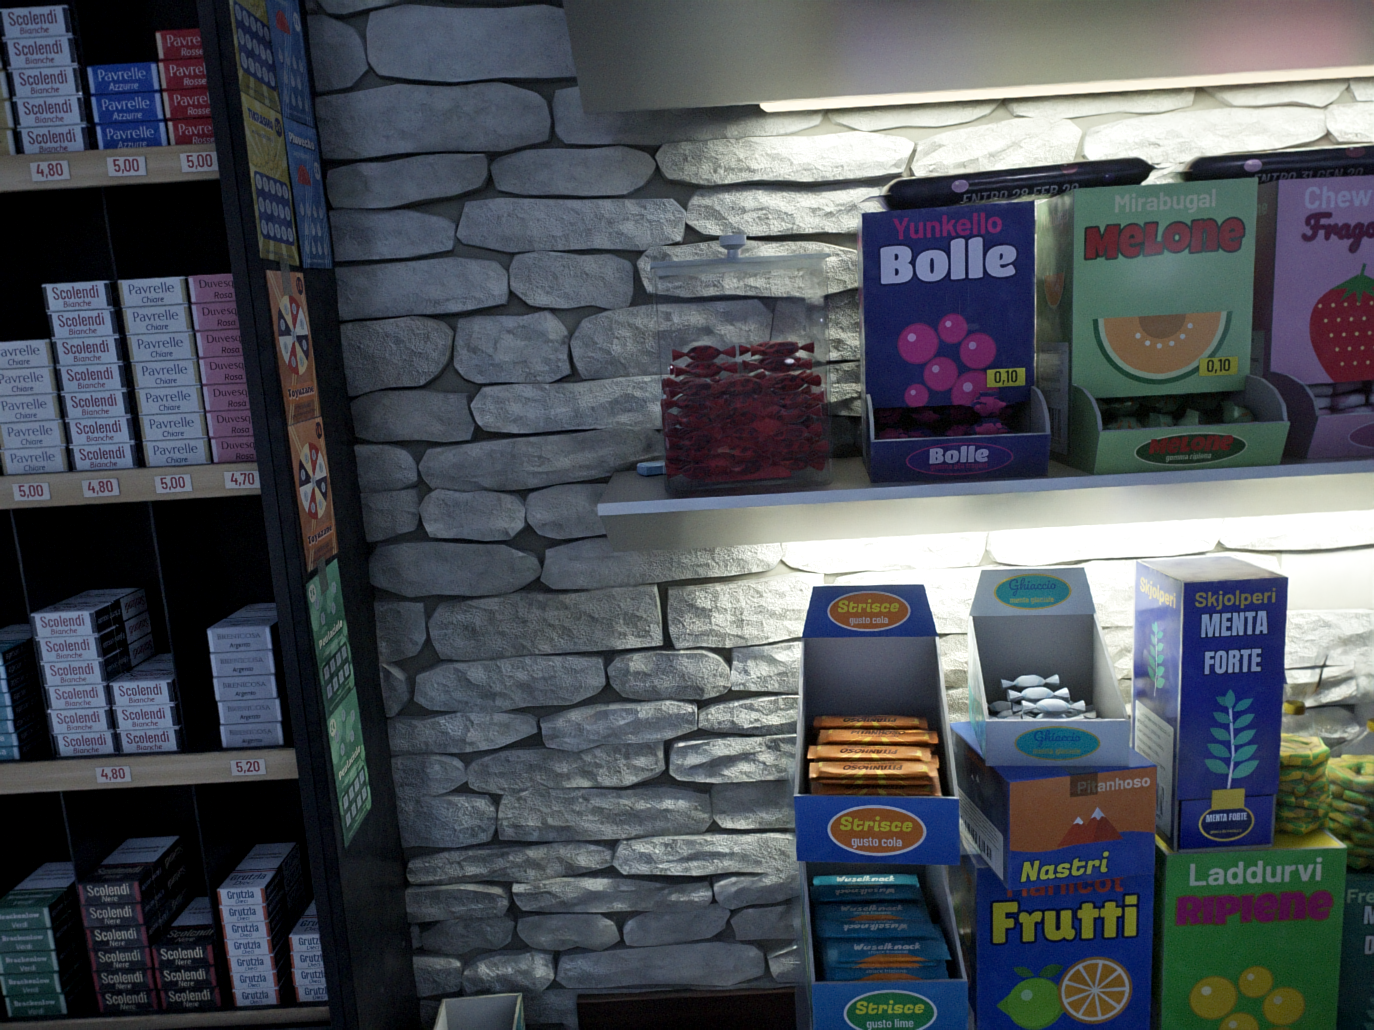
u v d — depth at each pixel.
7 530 0.988
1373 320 0.849
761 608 1.014
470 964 1.088
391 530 1.002
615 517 0.807
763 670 1.026
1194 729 0.884
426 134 0.933
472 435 0.987
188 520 0.943
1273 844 0.907
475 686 1.025
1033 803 0.851
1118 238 0.810
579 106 0.934
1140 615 0.945
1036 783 0.848
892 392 0.855
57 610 0.902
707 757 1.039
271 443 0.815
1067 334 0.837
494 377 0.975
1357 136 0.935
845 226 0.952
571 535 0.999
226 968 0.968
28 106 0.816
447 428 0.982
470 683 1.025
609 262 0.958
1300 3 0.780
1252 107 0.935
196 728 0.936
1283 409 0.776
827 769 0.819
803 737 0.905
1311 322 0.846
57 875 1.002
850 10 0.763
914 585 0.939
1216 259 0.811
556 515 0.994
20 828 1.043
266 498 0.823
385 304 0.957
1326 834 0.922
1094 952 0.918
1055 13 0.777
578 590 1.013
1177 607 0.873
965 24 0.783
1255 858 0.901
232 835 0.995
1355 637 1.020
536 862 1.063
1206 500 0.854
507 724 1.039
